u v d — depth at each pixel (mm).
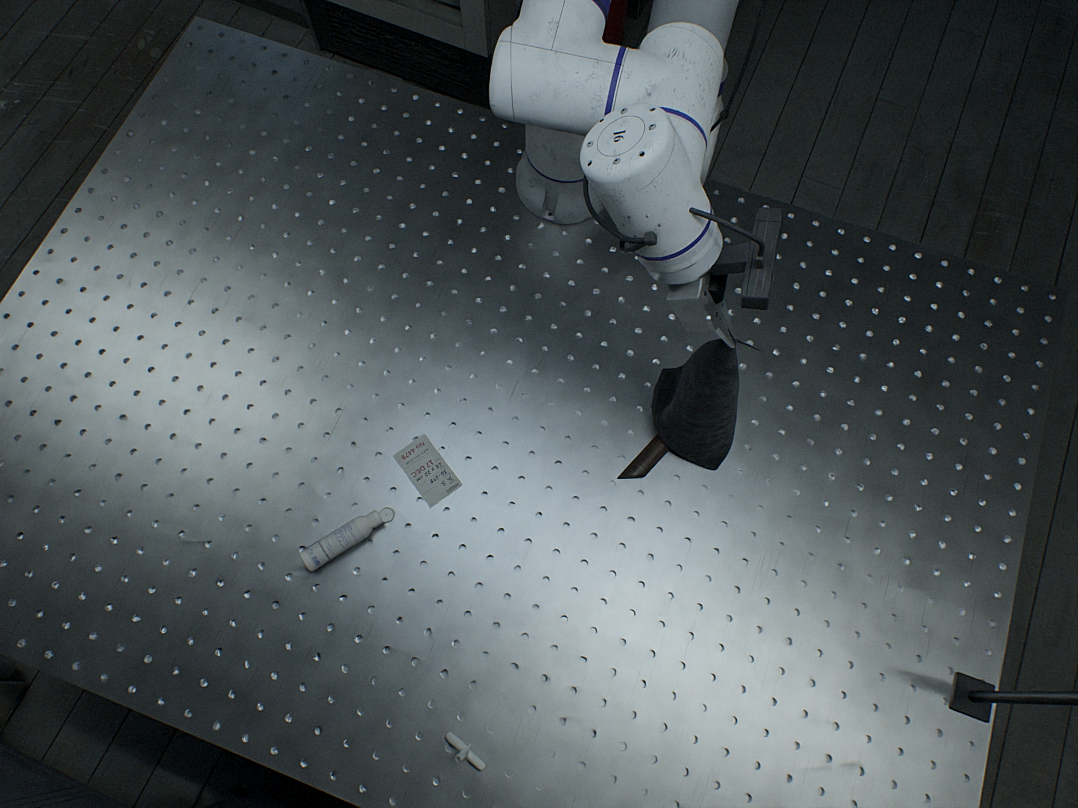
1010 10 2853
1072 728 2053
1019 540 1379
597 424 1448
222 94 1695
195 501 1398
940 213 2570
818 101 2720
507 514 1391
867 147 2656
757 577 1356
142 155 1642
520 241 1577
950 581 1355
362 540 1375
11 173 2612
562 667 1306
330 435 1439
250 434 1440
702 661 1309
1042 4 2862
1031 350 1499
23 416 1450
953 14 2848
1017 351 1499
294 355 1492
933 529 1385
